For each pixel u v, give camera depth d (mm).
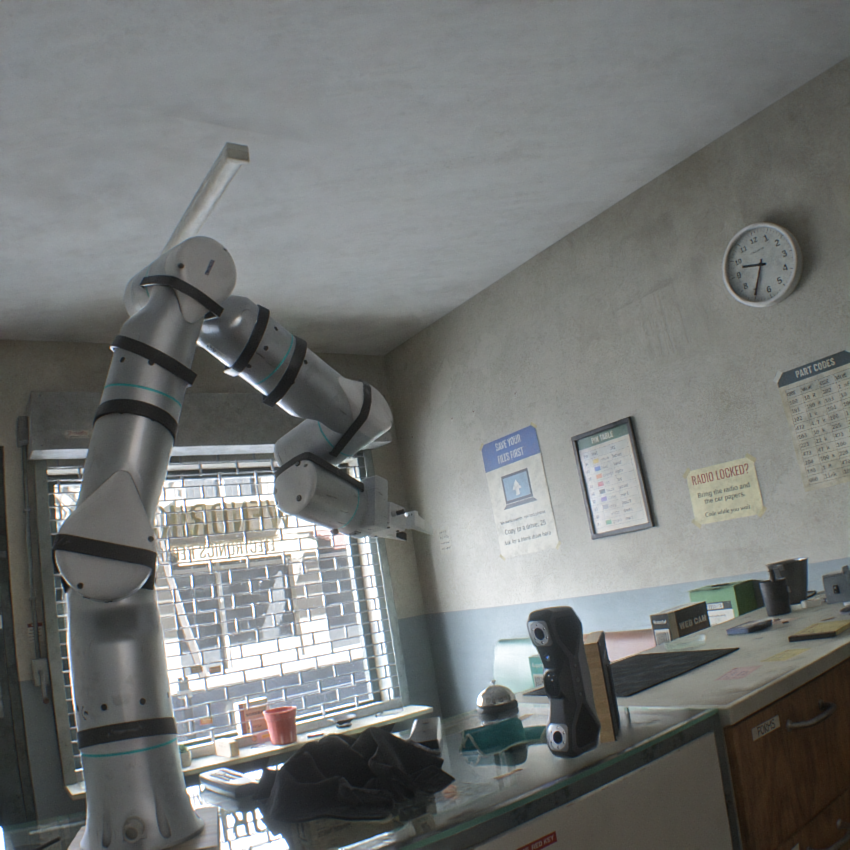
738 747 1064
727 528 2591
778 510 2424
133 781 799
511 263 3473
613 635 2878
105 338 3489
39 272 2720
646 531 2898
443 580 4027
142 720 825
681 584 2754
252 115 2076
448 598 3989
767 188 2438
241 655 3456
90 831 788
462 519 3887
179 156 2199
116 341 912
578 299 3201
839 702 1273
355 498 1255
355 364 4390
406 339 4307
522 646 3283
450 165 2540
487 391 3717
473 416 3810
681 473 2761
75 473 3390
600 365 3100
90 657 829
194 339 958
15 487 3113
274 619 3607
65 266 2720
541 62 2051
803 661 1273
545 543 3370
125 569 807
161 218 2533
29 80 1719
